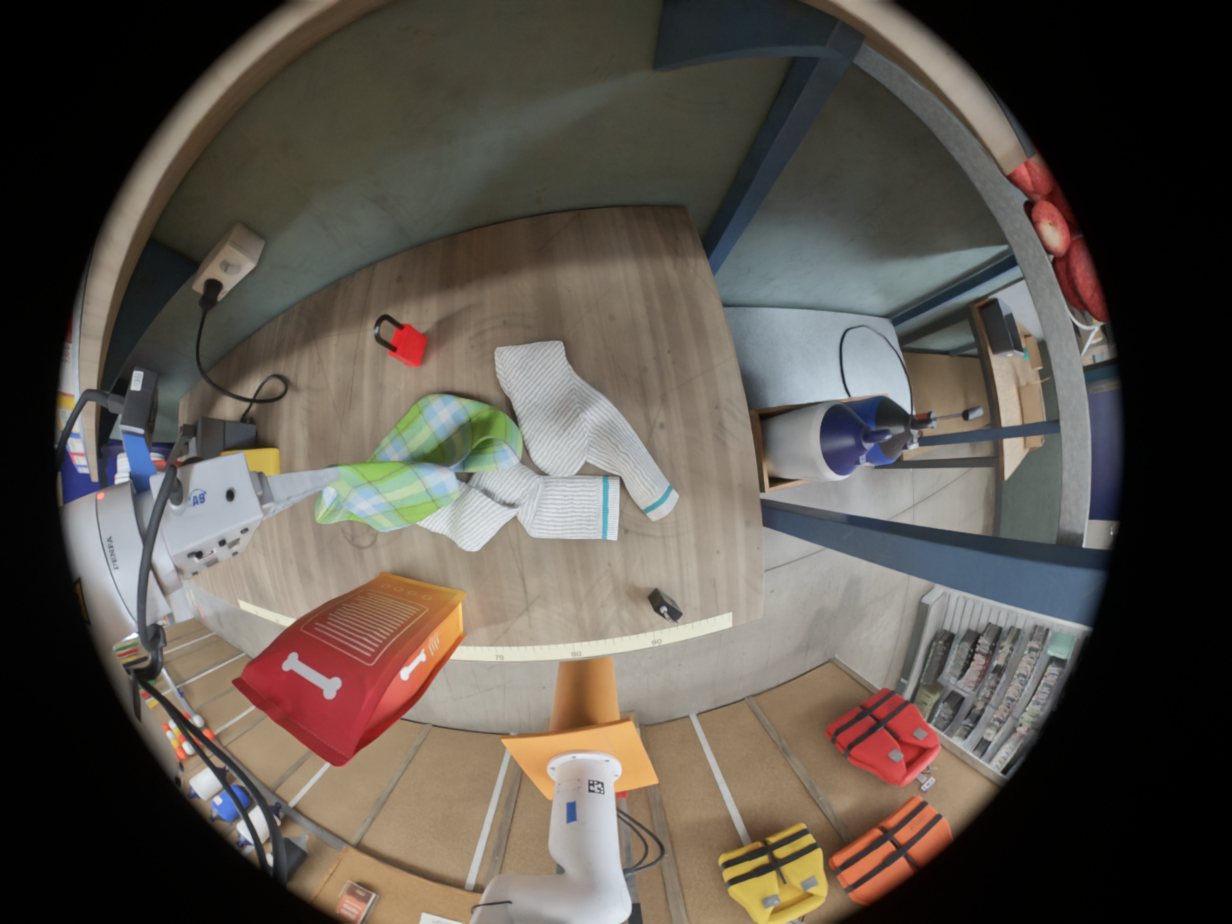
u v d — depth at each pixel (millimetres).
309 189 172
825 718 768
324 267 314
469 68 117
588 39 104
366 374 343
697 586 328
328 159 149
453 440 326
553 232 356
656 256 353
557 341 327
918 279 443
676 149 255
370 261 351
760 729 890
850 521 243
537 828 529
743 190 285
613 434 323
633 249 354
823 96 100
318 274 321
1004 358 415
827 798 344
